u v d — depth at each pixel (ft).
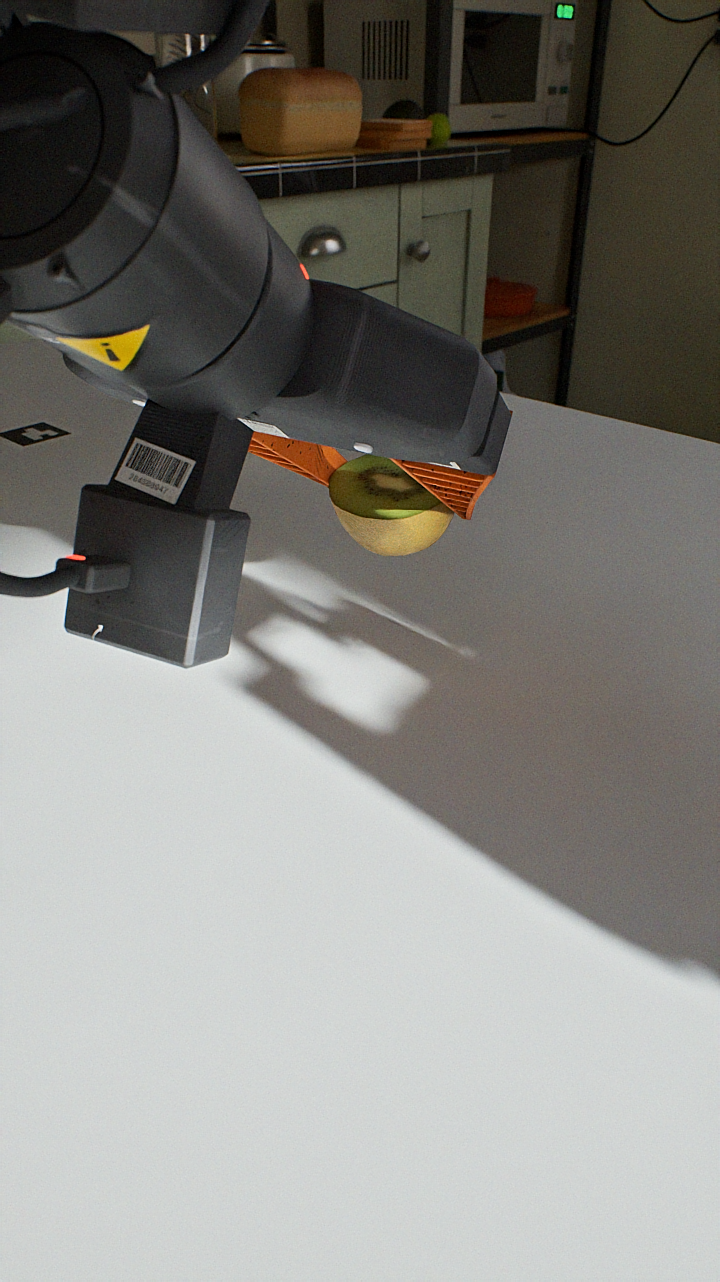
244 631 1.561
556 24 6.643
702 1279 0.726
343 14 6.363
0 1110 0.842
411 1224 0.760
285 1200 0.776
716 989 0.955
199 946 1.000
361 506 1.388
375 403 0.860
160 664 1.474
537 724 1.342
